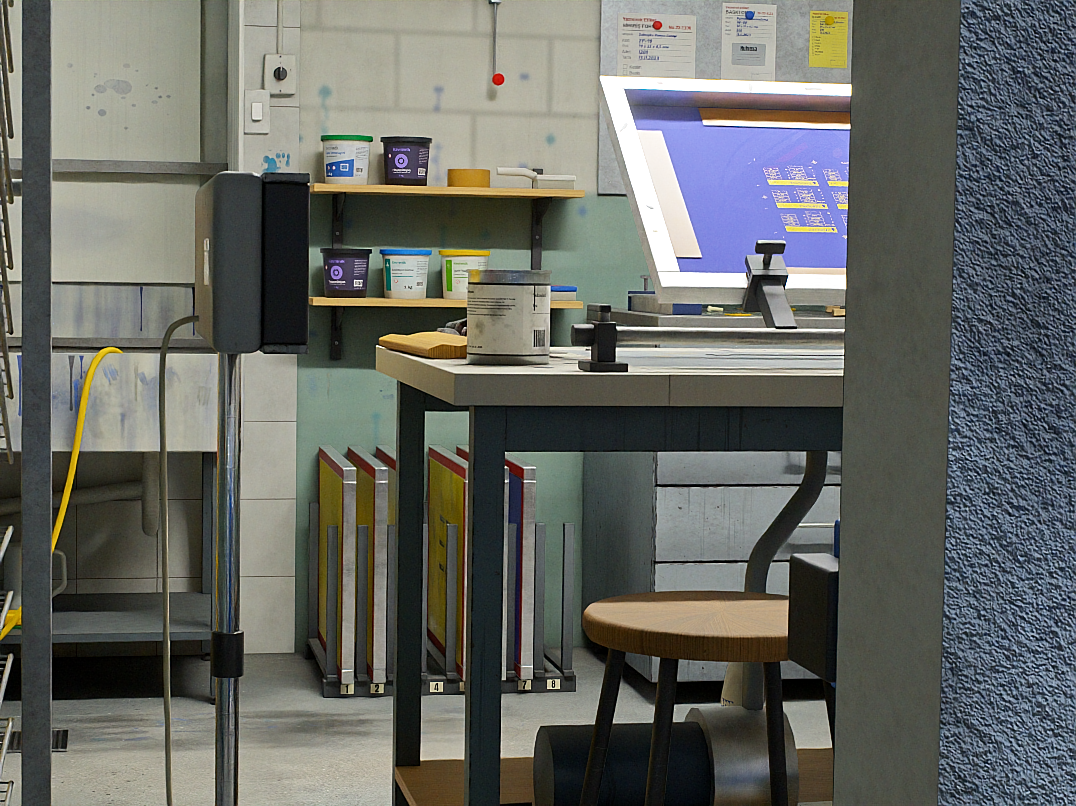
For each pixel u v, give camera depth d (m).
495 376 2.584
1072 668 0.695
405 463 3.307
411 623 3.326
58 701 4.830
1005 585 0.689
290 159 5.384
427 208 5.467
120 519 5.361
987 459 0.684
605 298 5.576
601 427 2.650
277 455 5.428
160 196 5.280
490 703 2.641
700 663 4.874
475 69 5.468
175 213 5.290
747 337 2.700
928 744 0.697
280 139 5.376
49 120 2.615
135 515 5.367
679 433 2.671
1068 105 0.682
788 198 3.028
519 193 5.290
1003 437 0.685
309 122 5.393
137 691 4.955
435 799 3.136
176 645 5.410
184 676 5.141
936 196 0.692
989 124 0.677
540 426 2.635
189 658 5.373
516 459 5.125
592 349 2.681
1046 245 0.683
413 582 3.322
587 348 3.281
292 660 5.369
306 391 5.438
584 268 5.559
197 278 2.474
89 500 5.260
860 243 0.763
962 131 0.675
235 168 4.940
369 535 4.974
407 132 5.444
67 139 5.226
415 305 5.258
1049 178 0.682
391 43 5.421
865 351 0.757
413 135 5.448
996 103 0.677
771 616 2.397
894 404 0.729
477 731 2.640
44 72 2.610
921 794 0.703
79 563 5.348
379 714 4.747
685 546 4.848
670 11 5.543
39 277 2.625
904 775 0.718
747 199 3.013
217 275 2.088
